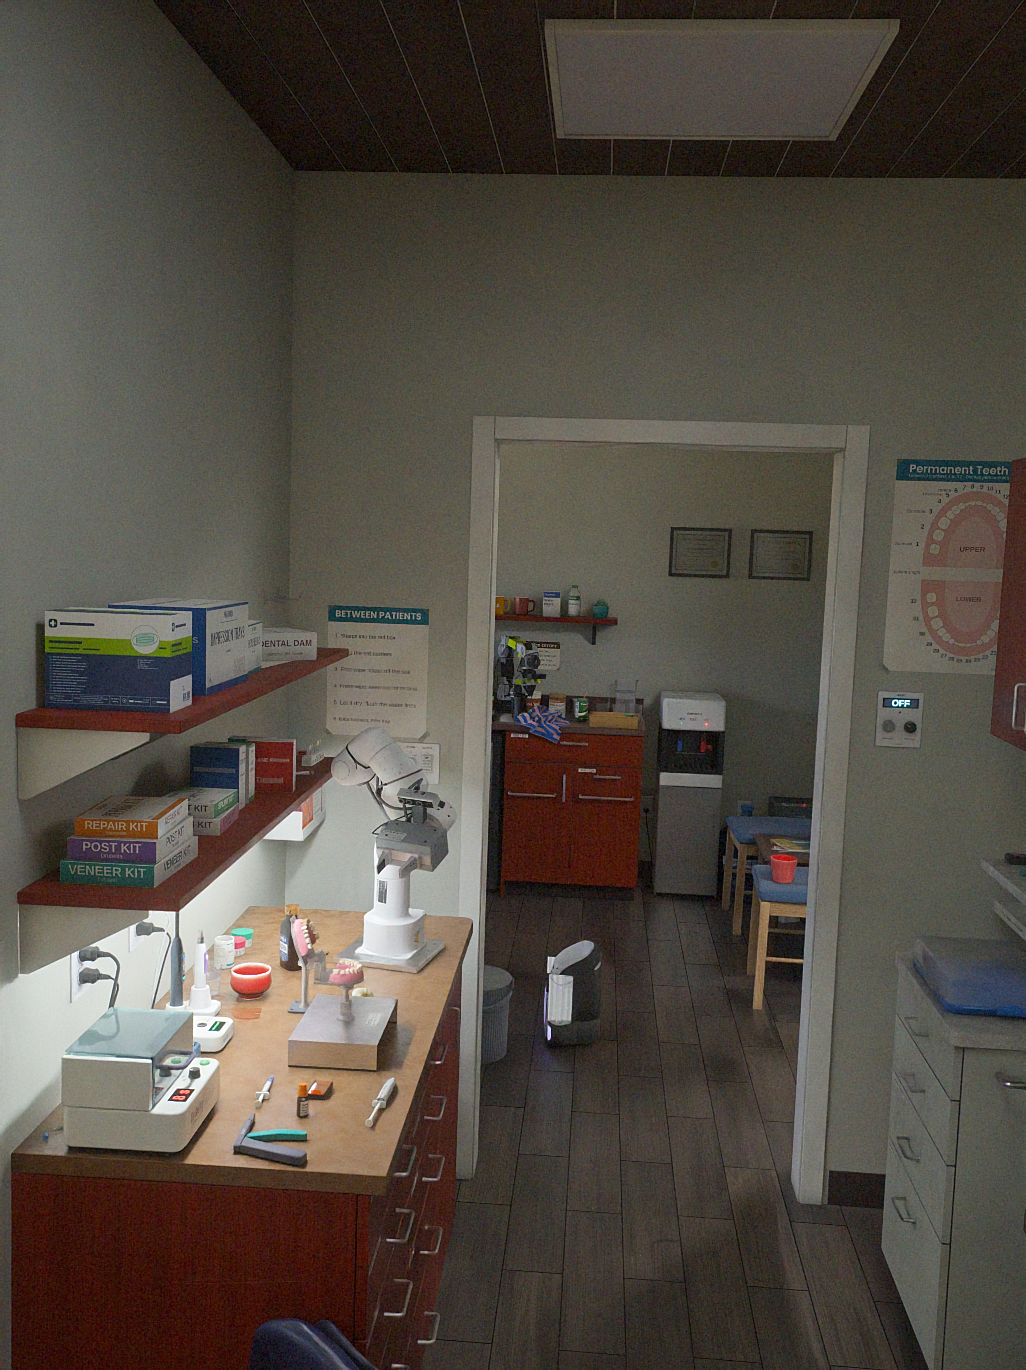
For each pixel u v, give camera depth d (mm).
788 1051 4708
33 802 1991
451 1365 2881
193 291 2648
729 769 6933
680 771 6570
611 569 6860
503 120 2955
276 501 3378
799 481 6738
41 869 2030
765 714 6886
